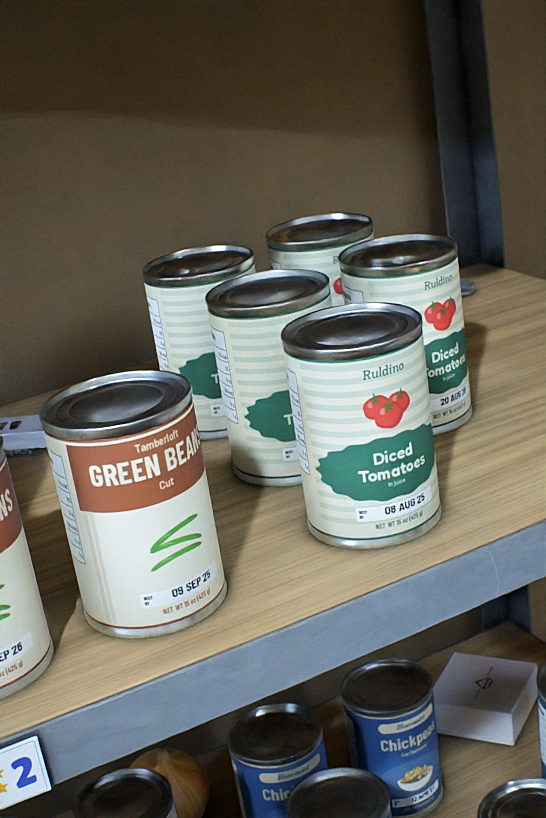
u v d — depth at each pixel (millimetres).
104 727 575
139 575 605
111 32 958
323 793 900
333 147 1074
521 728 1106
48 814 1121
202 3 986
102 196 991
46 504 783
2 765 550
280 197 1064
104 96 970
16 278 977
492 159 1084
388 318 673
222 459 809
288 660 614
